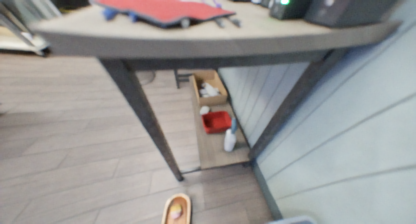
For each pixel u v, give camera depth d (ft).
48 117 3.866
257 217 2.441
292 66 1.601
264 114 2.287
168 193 2.619
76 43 0.594
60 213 2.439
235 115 3.780
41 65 5.702
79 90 4.763
